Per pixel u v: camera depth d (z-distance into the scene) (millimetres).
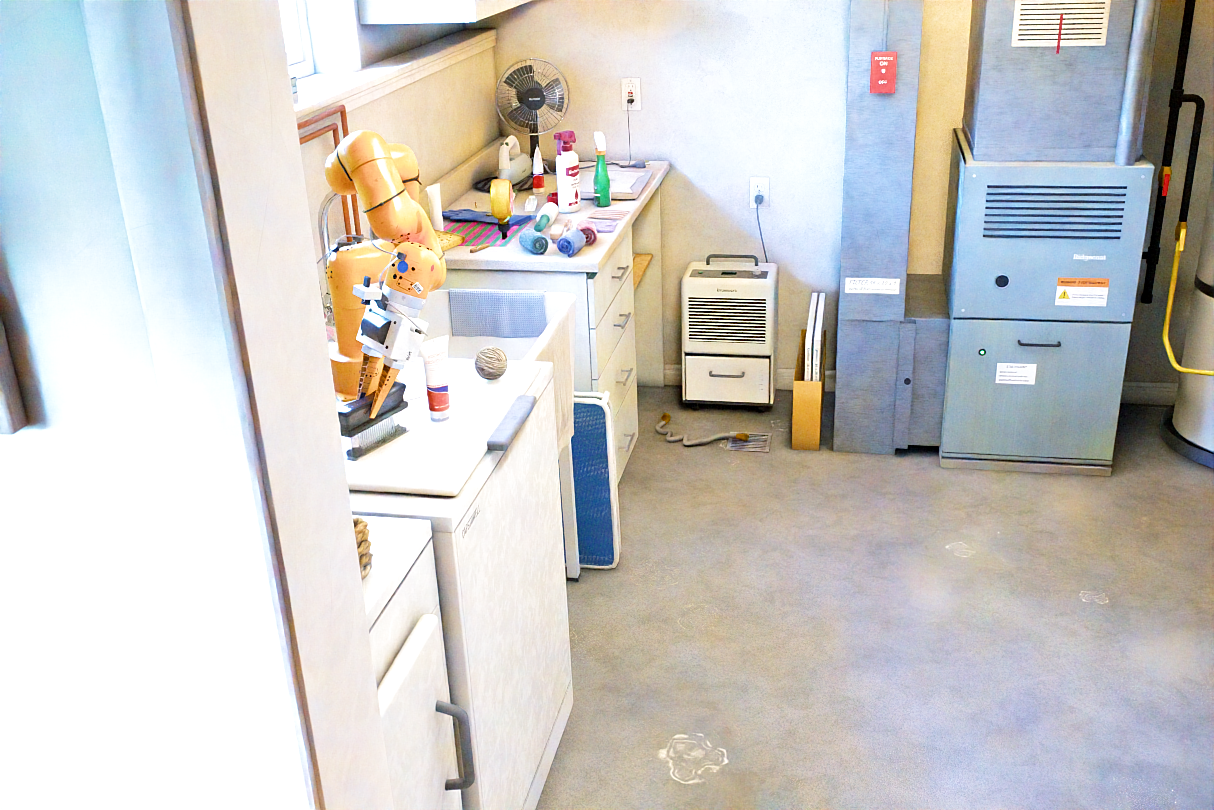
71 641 944
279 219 841
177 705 949
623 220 3664
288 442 870
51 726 987
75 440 864
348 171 2113
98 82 733
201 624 911
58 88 756
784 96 4270
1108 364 3785
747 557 3550
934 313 3967
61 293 816
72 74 750
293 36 3319
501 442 2137
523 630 2413
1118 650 3059
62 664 956
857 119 3680
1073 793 2594
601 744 2803
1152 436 4192
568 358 3039
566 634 2796
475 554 2075
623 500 3909
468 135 4168
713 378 4459
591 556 3506
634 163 4330
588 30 4312
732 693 2959
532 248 3327
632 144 4446
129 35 717
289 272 860
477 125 4261
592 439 3317
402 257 2035
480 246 3418
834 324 4571
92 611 927
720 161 4407
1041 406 3883
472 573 2063
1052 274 3707
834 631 3185
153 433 848
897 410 4027
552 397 2565
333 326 2977
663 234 4561
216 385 808
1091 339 3764
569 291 3340
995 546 3552
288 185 852
